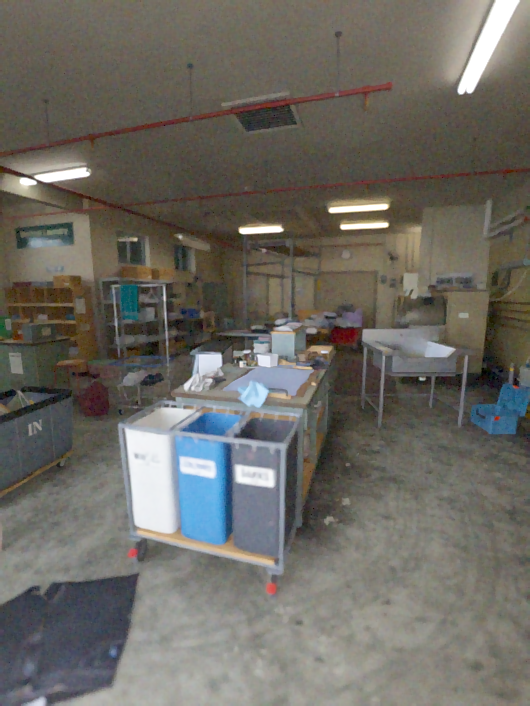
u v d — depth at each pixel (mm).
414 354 4402
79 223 6198
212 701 1235
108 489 2635
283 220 8303
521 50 2394
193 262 9987
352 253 10590
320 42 2358
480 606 1611
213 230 9577
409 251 10116
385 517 2291
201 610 1612
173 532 1874
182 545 1810
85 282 6384
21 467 2496
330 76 2744
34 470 2621
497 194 6033
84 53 2434
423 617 1563
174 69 2643
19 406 2703
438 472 2862
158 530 1861
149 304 7991
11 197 6048
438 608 1608
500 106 3153
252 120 3457
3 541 2056
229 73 2702
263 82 2825
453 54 2460
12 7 1999
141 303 7668
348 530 2168
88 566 1875
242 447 1610
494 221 6598
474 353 5332
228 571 1848
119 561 1914
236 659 1387
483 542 2039
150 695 1252
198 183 5468
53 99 3015
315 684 1291
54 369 4319
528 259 5020
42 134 3683
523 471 2852
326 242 10757
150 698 1242
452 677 1303
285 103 2441
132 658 1387
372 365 7115
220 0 1999
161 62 2556
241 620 1561
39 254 6591
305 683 1295
